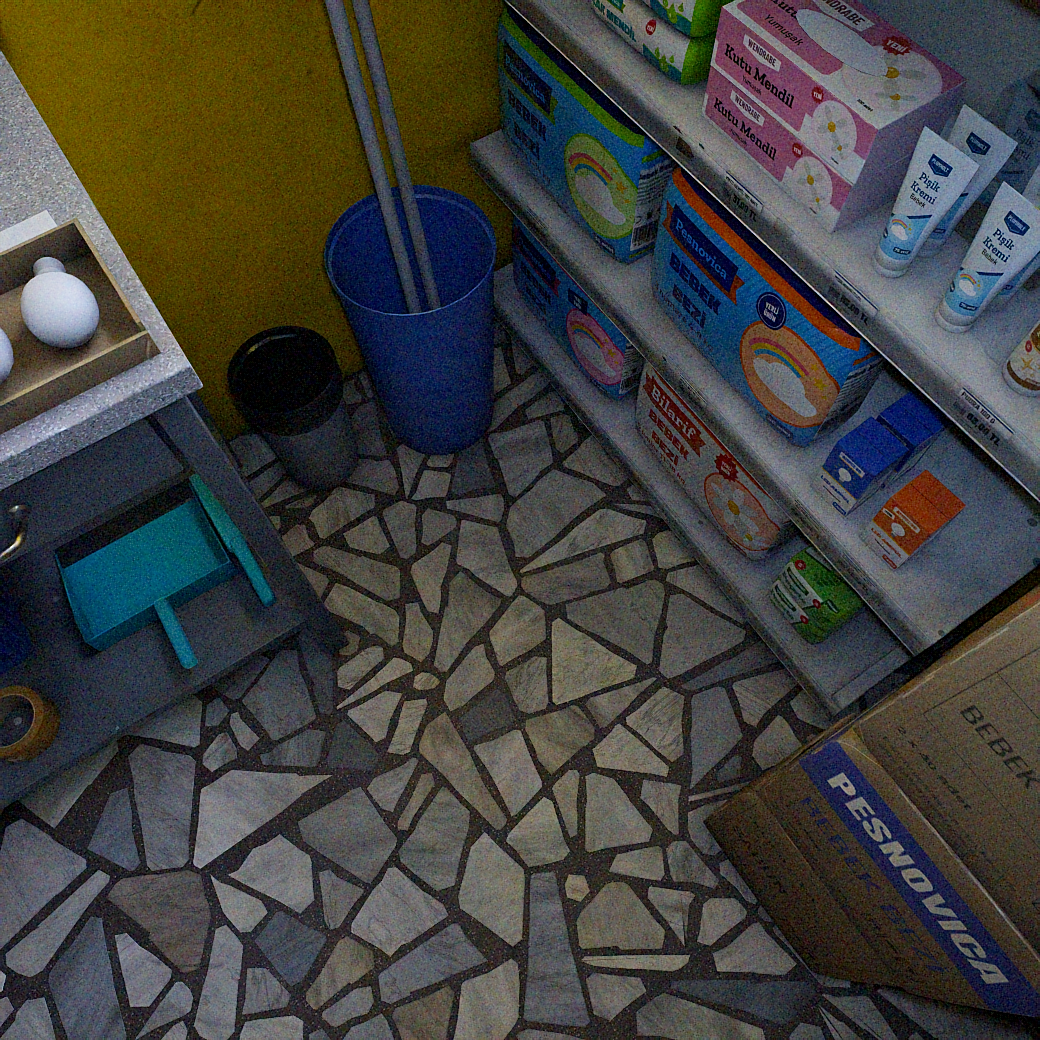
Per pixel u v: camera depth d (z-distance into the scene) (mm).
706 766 1406
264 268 1422
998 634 488
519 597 1544
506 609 1535
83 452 788
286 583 1205
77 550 1398
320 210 1395
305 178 1330
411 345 1331
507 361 1778
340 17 993
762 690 1460
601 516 1613
